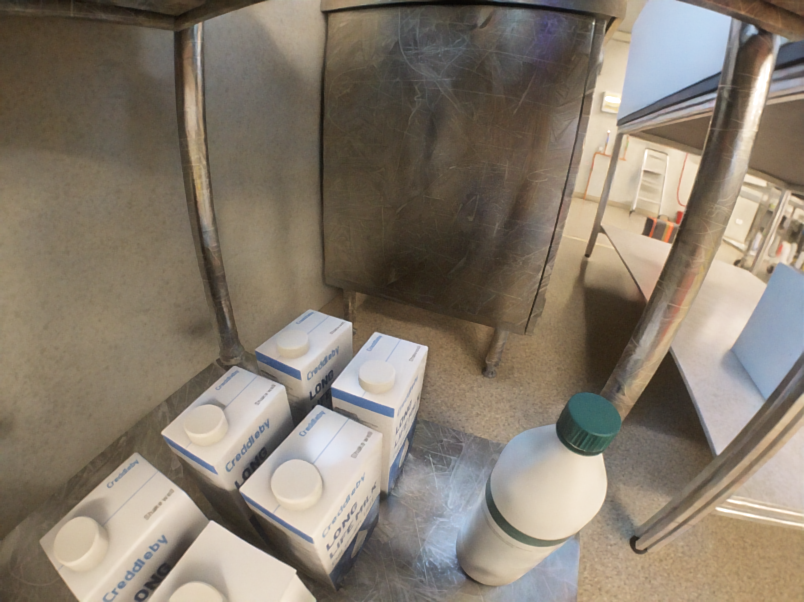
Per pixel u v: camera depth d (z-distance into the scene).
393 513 0.322
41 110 0.192
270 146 0.551
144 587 0.126
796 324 0.429
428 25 0.487
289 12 0.451
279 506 0.166
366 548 0.283
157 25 0.216
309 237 0.768
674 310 0.222
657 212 4.223
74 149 0.243
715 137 0.162
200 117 0.318
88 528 0.113
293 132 0.596
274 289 0.692
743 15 0.102
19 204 0.203
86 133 0.249
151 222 0.374
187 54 0.268
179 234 0.426
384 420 0.259
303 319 0.344
